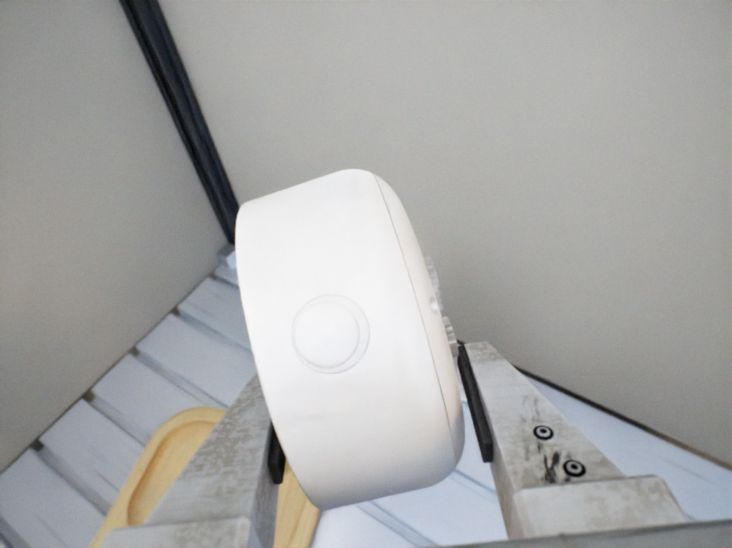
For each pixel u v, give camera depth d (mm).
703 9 202
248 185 498
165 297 524
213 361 491
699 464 388
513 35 251
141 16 375
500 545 67
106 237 440
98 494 430
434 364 109
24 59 339
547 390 438
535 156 292
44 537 400
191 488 101
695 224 267
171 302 534
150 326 521
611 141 261
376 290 106
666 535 66
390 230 113
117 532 91
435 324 110
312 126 383
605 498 86
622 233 296
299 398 106
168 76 411
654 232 284
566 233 319
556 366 422
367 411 107
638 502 85
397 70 304
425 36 278
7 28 325
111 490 419
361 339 105
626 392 395
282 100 382
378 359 105
